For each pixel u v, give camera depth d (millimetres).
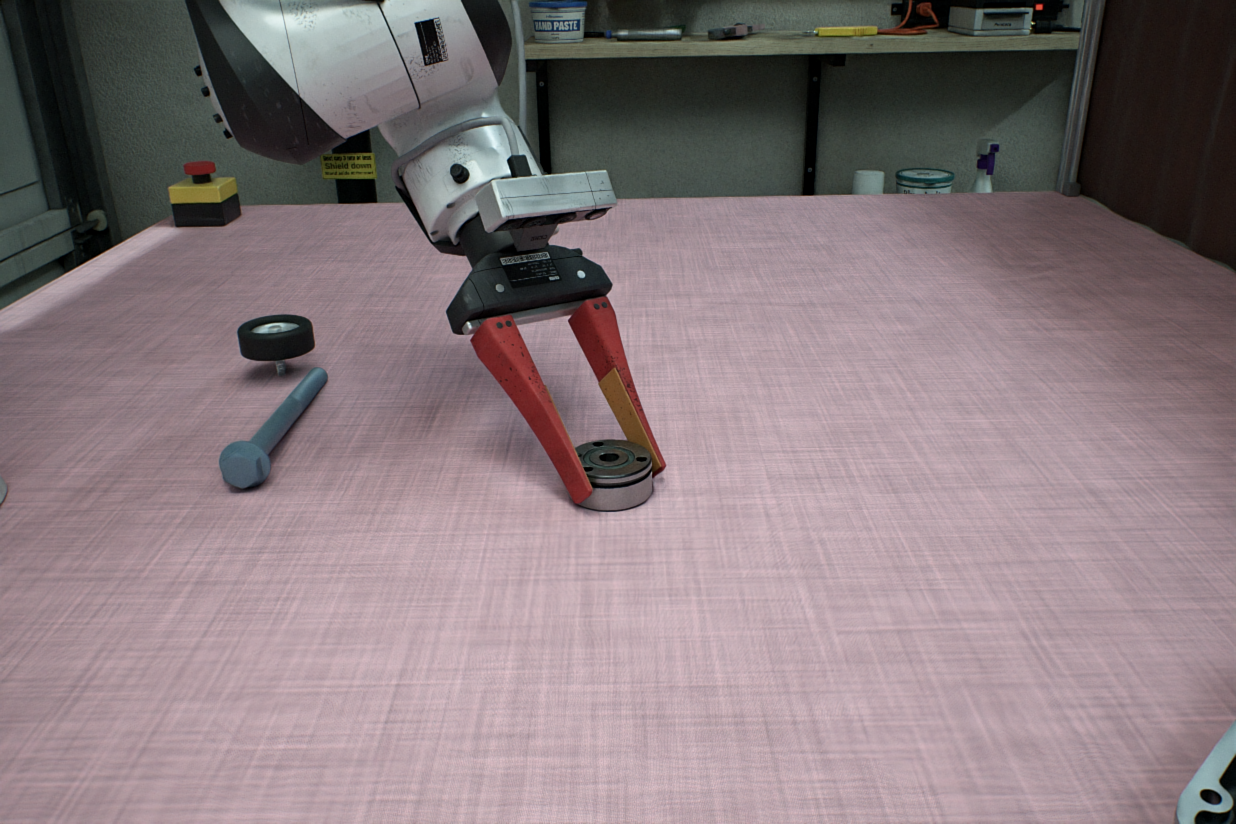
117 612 544
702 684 481
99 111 2318
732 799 414
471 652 506
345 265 1181
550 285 667
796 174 2370
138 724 462
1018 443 715
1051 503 635
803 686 478
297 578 571
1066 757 433
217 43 571
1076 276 1089
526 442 730
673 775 427
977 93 2296
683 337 931
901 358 872
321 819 408
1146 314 969
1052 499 640
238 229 1358
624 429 677
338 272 1154
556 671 492
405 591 557
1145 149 1280
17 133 2089
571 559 585
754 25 2141
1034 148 2344
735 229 1310
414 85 613
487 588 559
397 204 1486
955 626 519
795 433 736
